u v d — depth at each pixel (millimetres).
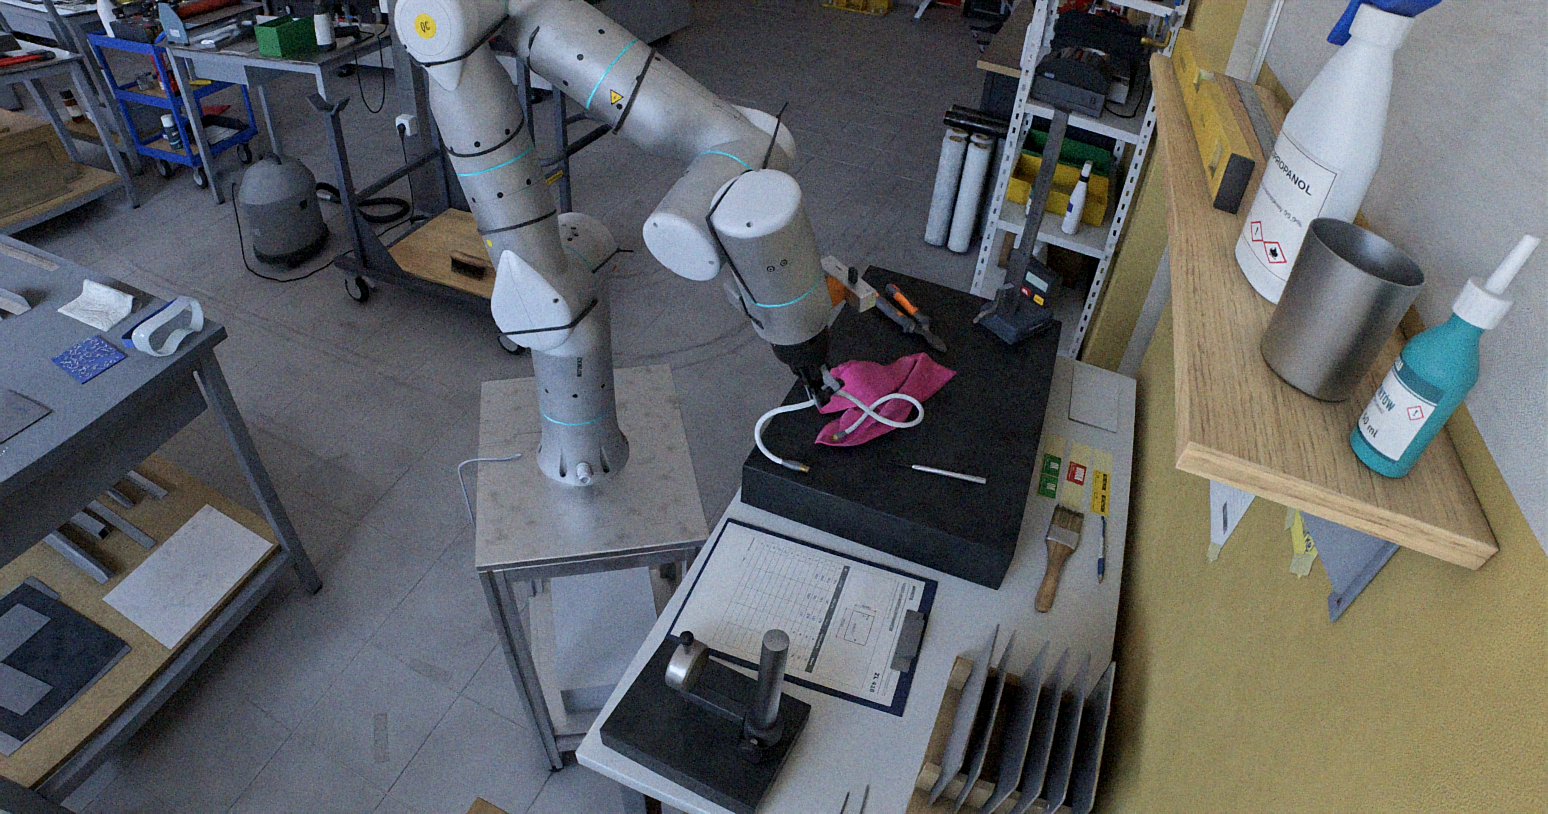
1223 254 560
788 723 897
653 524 1263
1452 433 415
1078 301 3138
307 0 4710
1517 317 379
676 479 1340
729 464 2471
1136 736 860
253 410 2472
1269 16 1075
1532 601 314
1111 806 842
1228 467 388
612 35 853
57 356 1317
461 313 2961
